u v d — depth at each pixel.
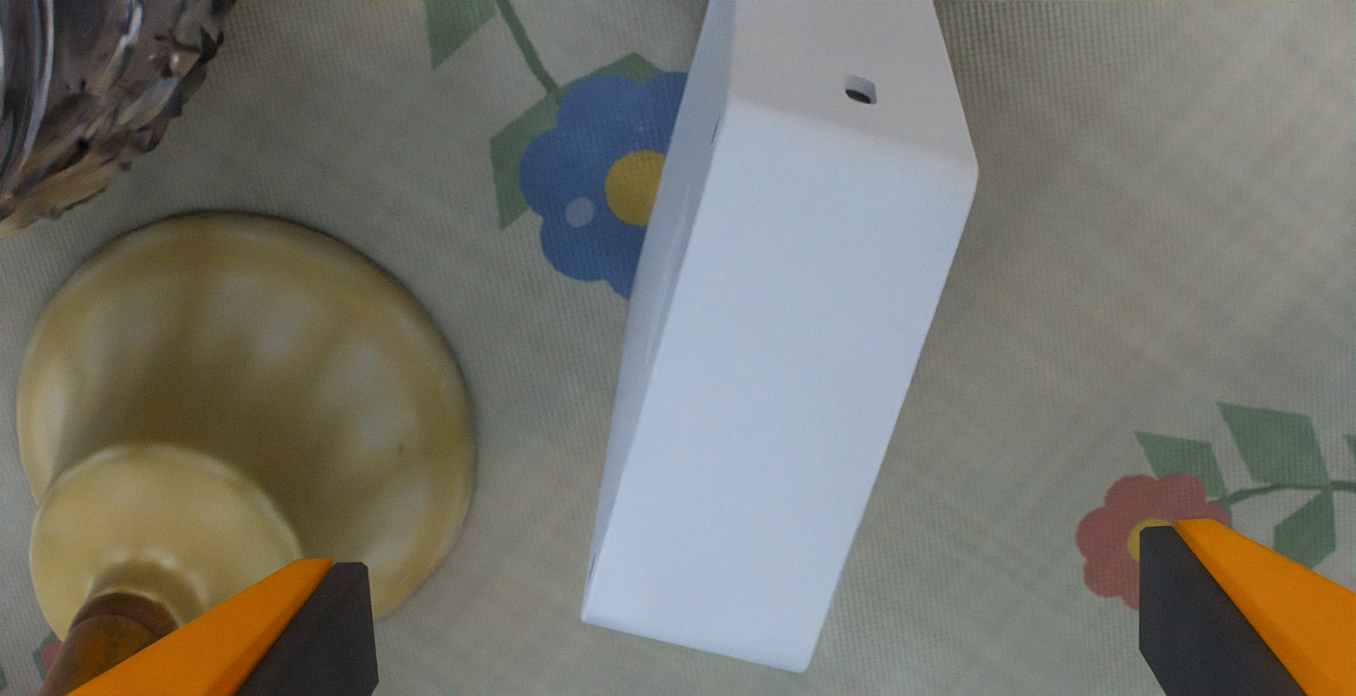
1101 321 0.323
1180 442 0.331
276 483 0.284
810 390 0.215
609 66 0.308
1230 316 0.322
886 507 0.337
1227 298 0.320
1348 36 0.301
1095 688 0.349
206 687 0.079
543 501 0.338
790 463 0.219
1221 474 0.333
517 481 0.336
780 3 0.240
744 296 0.210
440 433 0.322
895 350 0.212
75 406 0.303
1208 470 0.333
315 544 0.289
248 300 0.307
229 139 0.314
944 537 0.339
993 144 0.311
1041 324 0.323
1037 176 0.313
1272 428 0.329
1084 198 0.314
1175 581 0.091
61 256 0.322
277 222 0.315
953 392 0.328
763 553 0.225
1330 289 0.318
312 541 0.288
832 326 0.211
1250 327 0.322
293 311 0.308
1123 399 0.328
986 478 0.335
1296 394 0.327
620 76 0.309
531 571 0.342
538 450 0.334
